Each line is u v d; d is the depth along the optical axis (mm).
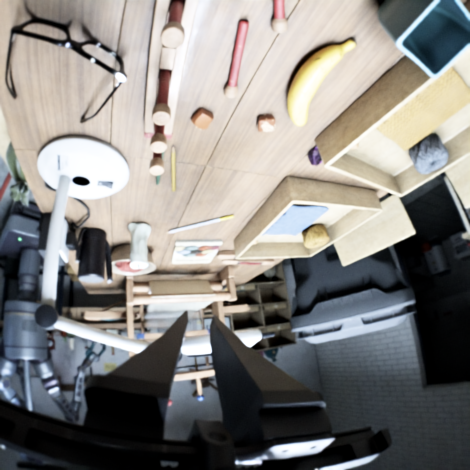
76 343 2468
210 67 293
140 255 616
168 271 1093
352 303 1425
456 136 445
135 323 2249
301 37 265
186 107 349
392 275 1399
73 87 270
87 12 188
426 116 380
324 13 234
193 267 1087
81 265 585
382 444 89
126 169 430
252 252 865
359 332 1416
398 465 2093
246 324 3465
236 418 99
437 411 1903
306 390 90
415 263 4948
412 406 2183
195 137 410
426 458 1817
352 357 3100
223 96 341
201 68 293
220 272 1196
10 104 253
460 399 1719
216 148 444
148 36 237
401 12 180
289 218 717
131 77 283
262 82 327
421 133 424
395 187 568
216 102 350
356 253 1072
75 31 203
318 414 86
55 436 61
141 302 919
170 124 333
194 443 80
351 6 223
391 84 309
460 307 4287
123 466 65
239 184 562
